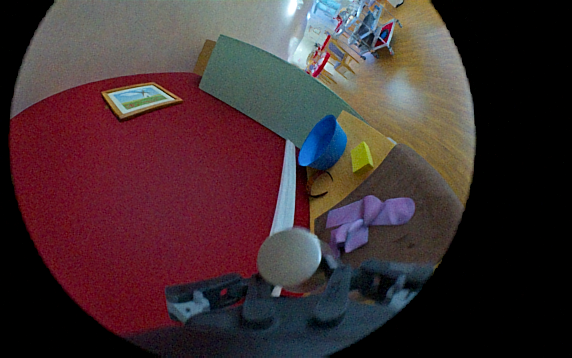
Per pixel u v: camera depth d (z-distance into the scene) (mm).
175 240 220
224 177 447
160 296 94
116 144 315
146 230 202
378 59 1279
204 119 691
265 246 66
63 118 191
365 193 253
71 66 223
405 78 640
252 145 697
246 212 369
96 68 415
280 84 809
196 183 377
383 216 152
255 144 719
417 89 453
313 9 4800
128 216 199
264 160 636
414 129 494
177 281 142
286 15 2645
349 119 535
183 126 563
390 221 124
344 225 253
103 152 264
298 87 775
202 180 396
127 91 542
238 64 843
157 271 140
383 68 1125
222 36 785
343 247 204
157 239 200
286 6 2200
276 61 754
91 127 282
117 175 252
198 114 704
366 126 382
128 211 208
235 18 1327
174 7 614
